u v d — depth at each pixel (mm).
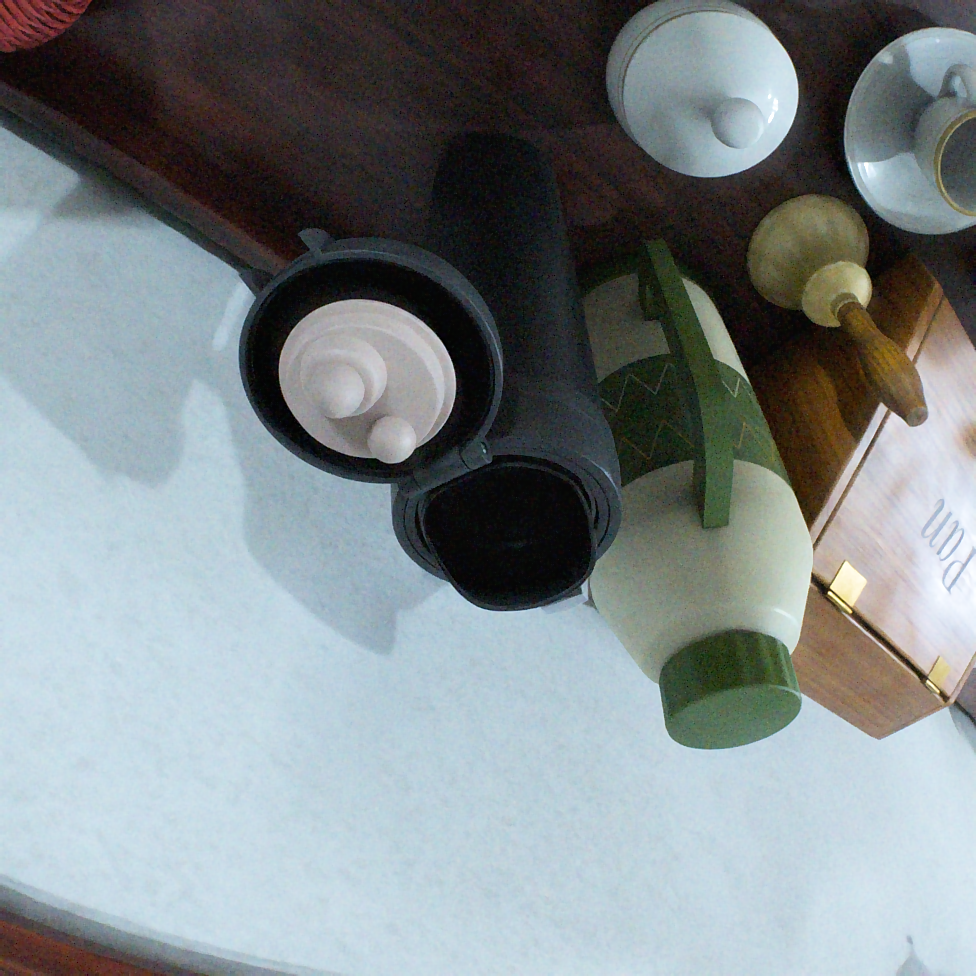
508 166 346
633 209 415
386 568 366
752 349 486
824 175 393
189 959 197
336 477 376
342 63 350
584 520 233
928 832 745
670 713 280
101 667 235
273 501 336
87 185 349
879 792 685
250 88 356
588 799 376
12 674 209
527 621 424
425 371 176
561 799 362
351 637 326
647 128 312
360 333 170
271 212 399
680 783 443
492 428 209
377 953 246
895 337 402
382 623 344
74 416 279
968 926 709
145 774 226
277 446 357
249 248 376
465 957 270
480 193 324
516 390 219
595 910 334
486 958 276
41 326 286
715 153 312
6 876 170
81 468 270
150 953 189
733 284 451
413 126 378
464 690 358
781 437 440
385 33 339
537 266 280
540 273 277
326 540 347
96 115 329
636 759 425
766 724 285
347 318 171
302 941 229
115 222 352
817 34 331
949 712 1120
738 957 385
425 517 229
